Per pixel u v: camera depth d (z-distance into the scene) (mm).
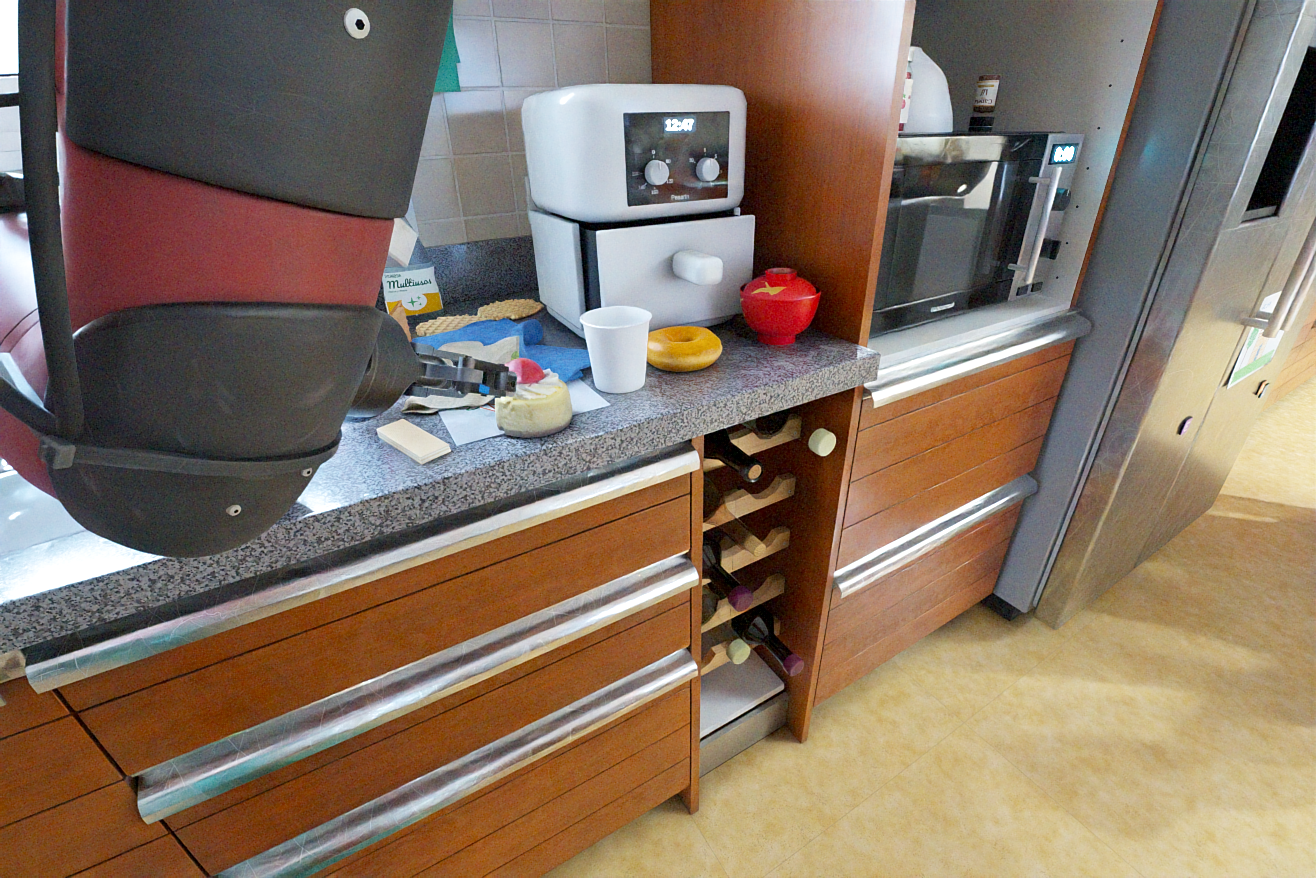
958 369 874
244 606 465
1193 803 1029
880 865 967
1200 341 1040
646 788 931
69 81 112
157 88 113
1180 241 934
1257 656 1311
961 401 951
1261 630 1378
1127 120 915
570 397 600
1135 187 966
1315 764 1077
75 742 452
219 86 117
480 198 1001
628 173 685
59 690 432
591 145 667
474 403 636
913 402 878
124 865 516
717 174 726
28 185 104
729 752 1130
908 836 1006
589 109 649
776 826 1029
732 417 663
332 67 128
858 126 696
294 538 462
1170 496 1374
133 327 131
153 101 114
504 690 678
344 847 624
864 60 664
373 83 137
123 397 138
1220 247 912
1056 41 964
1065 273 1053
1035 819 1021
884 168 683
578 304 779
